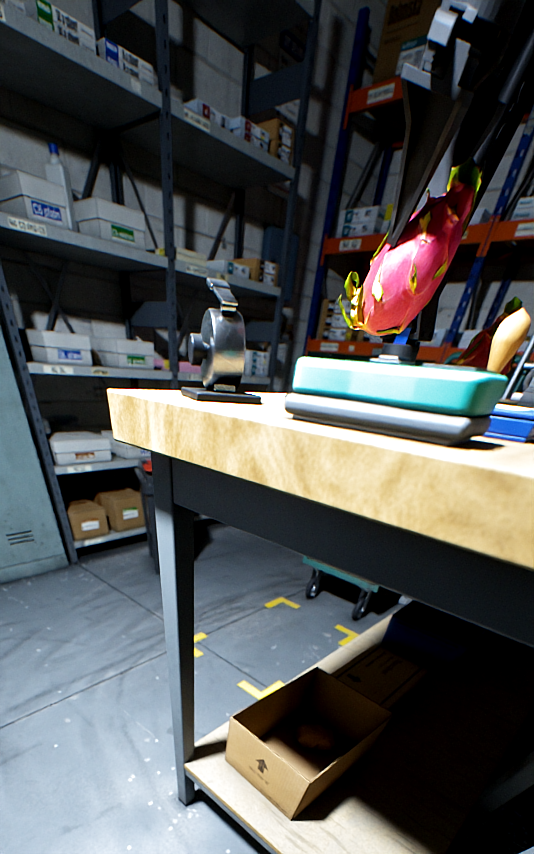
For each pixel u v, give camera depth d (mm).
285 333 2533
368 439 217
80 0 1277
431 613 1400
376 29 1903
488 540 199
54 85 1228
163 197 1442
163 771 1088
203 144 1486
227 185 1820
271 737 906
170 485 390
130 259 1479
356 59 1849
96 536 2081
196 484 365
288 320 2521
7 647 1468
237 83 1667
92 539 2059
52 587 1851
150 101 1264
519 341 336
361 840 730
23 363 1432
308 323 2575
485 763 900
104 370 1630
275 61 1712
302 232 2243
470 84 267
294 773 644
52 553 1931
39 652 1460
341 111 2012
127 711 1257
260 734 892
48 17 1056
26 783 1026
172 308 1668
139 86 1228
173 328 1737
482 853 971
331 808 778
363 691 984
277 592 1988
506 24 256
